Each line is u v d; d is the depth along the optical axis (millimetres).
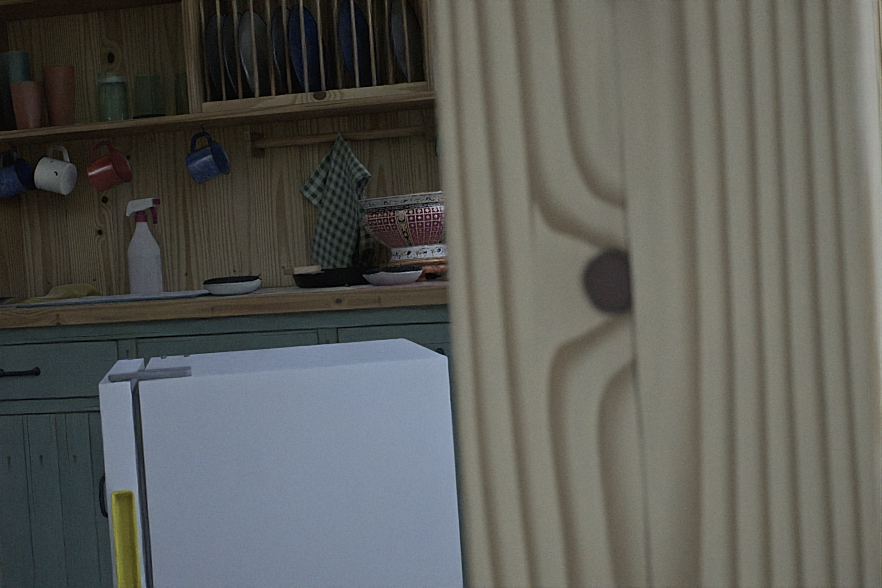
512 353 552
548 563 552
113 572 2132
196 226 4452
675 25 531
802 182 522
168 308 3822
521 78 546
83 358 3925
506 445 554
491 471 556
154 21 4455
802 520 528
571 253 545
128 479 2132
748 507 533
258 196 4396
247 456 2152
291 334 3771
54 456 3960
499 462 555
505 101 548
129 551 2147
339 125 4322
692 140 531
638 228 538
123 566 2145
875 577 522
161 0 4376
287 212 4375
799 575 529
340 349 2489
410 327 3690
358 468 2172
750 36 525
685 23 530
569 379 547
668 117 533
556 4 542
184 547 2144
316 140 4255
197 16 4179
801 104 521
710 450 535
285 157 4369
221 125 4343
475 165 552
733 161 528
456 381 559
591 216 542
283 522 2160
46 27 4548
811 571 528
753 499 532
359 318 3723
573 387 547
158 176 4476
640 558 543
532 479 552
